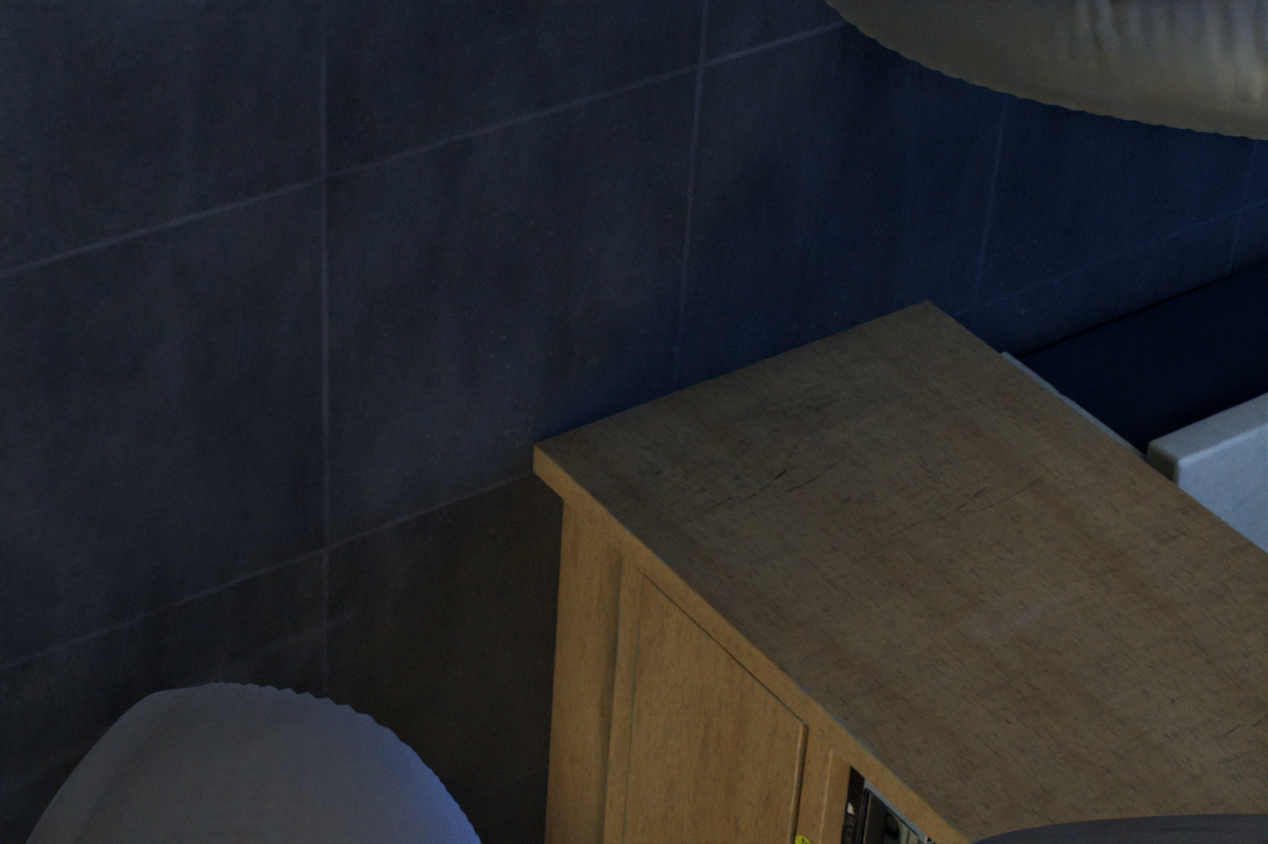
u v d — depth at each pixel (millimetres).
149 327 1409
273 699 96
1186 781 1419
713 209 1600
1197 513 1593
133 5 1310
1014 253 1776
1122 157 1790
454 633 1653
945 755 1424
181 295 1411
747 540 1551
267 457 1499
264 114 1384
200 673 1550
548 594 1683
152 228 1380
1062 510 1588
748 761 1526
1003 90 116
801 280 1673
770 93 1579
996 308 1793
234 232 1410
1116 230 1825
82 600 1474
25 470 1409
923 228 1713
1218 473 1693
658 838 1633
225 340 1442
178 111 1354
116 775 90
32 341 1372
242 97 1372
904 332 1719
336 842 84
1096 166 1780
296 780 88
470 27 1432
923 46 115
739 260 1633
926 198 1701
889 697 1456
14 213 1329
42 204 1336
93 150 1337
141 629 1508
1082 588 1535
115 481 1447
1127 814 1398
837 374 1680
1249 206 1896
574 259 1556
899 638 1493
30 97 1302
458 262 1508
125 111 1336
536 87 1477
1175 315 1861
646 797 1630
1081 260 1819
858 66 1609
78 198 1346
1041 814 1394
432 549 1607
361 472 1544
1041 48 111
